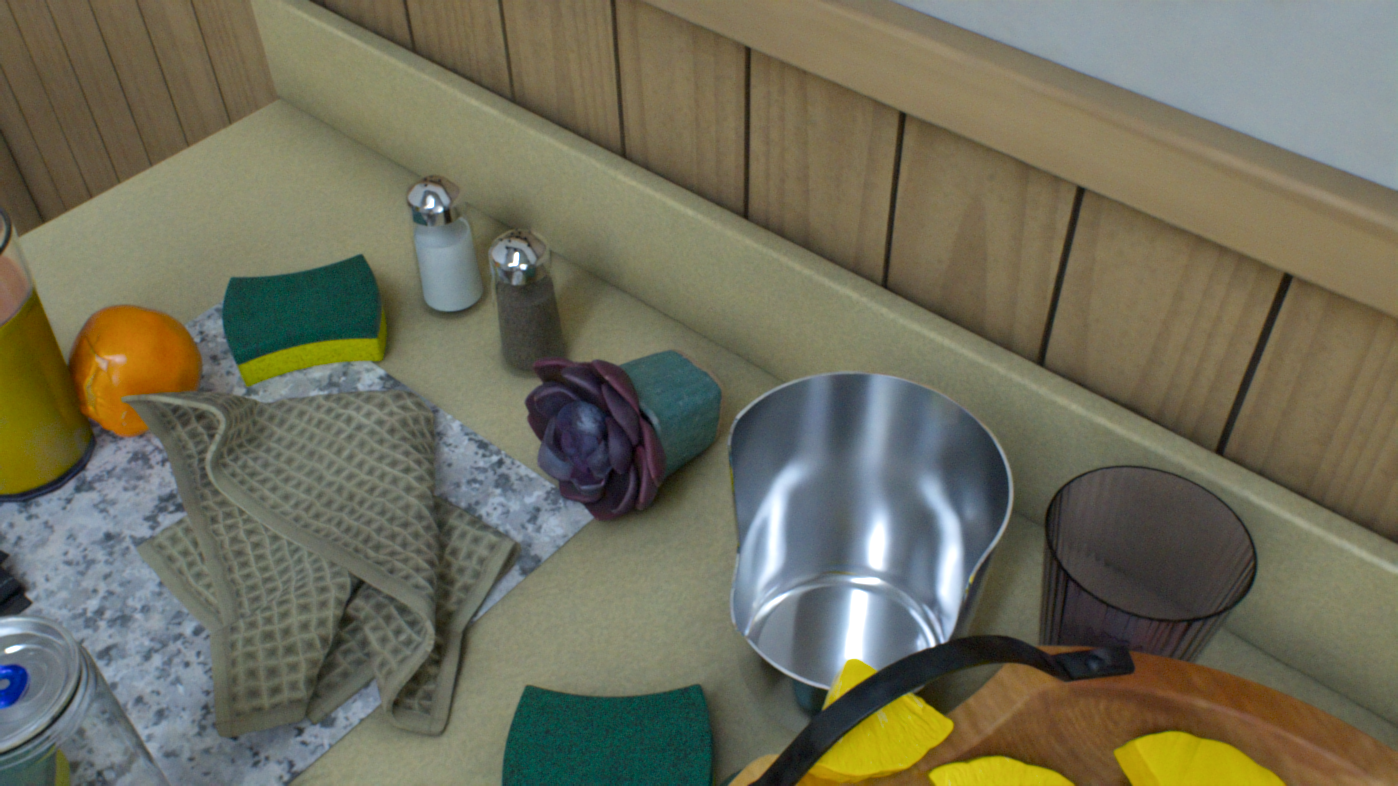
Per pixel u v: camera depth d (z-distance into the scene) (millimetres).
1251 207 505
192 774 592
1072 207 581
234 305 773
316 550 652
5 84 1434
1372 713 604
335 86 911
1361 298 496
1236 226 514
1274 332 547
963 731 533
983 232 622
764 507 606
